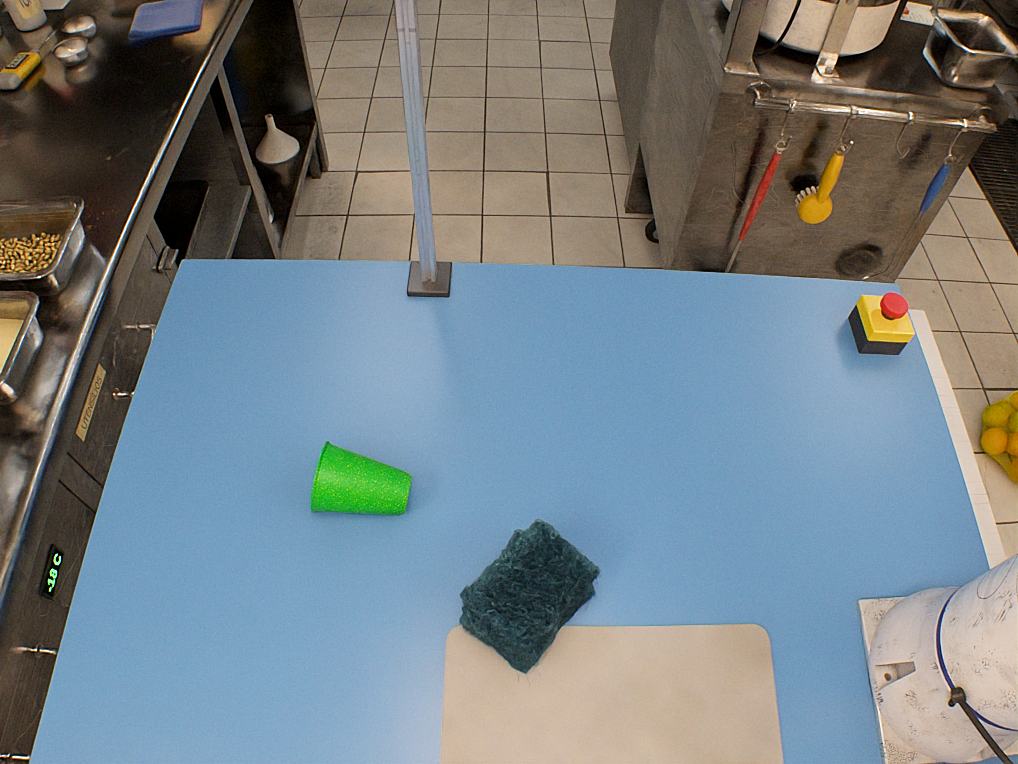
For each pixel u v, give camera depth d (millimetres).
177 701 697
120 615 744
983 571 803
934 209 1537
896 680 708
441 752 682
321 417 899
